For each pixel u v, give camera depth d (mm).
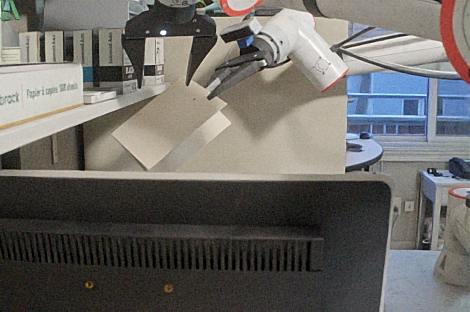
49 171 502
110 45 906
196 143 993
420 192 3200
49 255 486
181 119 958
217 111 946
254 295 482
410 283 1233
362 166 2419
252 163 1375
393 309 1104
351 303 510
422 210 3197
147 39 1175
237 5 673
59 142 1276
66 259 496
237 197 489
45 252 509
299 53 1098
